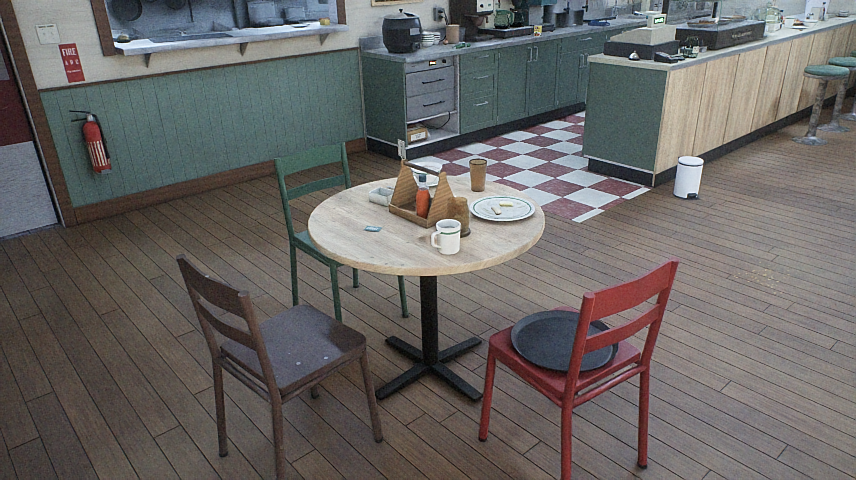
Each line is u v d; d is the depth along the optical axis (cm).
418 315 311.1
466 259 202.0
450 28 561.4
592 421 238.2
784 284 331.2
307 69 512.1
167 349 288.8
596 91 481.3
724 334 289.7
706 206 433.5
